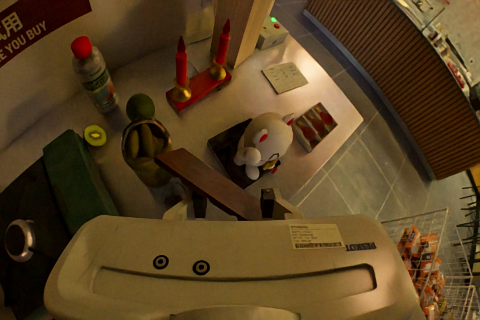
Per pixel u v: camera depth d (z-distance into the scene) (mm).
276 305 75
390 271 80
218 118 520
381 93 2087
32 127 371
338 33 2059
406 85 1735
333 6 1898
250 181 455
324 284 82
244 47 535
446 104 1433
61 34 285
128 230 103
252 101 566
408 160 1929
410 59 1549
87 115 429
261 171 470
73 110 421
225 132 477
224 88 556
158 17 447
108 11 333
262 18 485
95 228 100
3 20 157
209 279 84
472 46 1838
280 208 145
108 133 432
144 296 74
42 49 271
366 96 2042
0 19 150
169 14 462
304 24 2204
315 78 676
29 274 226
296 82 632
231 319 56
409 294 68
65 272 67
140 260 87
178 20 501
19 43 216
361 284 80
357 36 1895
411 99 1761
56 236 269
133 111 399
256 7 413
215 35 528
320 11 2056
